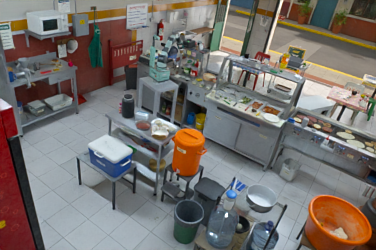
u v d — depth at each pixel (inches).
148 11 242.98
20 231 60.96
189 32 293.33
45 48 178.36
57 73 167.74
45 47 178.08
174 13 263.99
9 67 157.44
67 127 180.88
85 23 191.00
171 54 274.21
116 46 223.96
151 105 203.52
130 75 230.85
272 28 318.20
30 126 176.36
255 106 166.28
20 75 157.47
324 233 100.60
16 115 152.27
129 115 134.96
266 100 170.69
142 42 247.53
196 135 121.34
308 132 148.17
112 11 210.81
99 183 144.31
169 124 136.65
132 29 231.79
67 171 148.41
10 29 155.68
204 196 121.45
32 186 136.51
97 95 221.67
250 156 172.60
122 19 222.20
